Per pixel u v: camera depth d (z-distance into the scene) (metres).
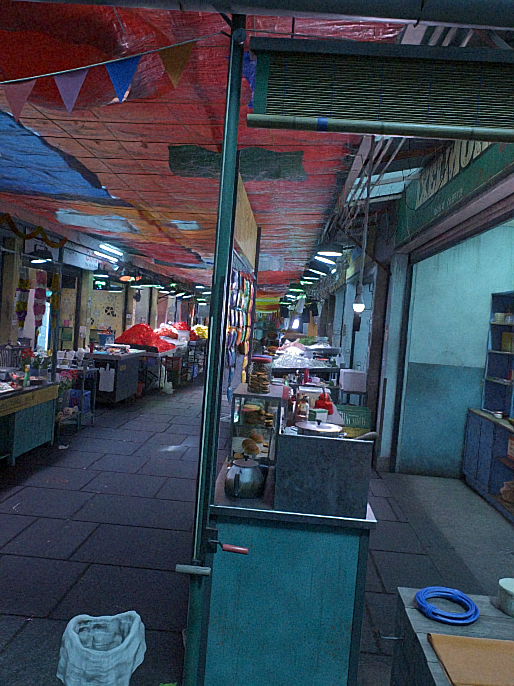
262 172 3.817
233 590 2.116
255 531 2.103
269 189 4.628
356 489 2.064
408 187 5.362
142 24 2.075
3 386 5.369
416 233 4.831
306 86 1.692
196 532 1.755
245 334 3.282
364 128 1.663
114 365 8.519
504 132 1.639
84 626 2.064
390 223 6.397
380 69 1.671
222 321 1.761
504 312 5.838
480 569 3.713
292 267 11.429
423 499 5.168
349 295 10.723
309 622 2.104
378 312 7.167
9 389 5.210
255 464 2.245
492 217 3.549
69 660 1.872
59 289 5.986
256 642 2.119
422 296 5.948
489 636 1.436
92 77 2.239
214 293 1.738
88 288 9.941
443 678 1.246
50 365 7.239
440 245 4.744
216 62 2.349
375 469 6.073
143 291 15.140
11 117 3.215
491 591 3.404
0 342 7.260
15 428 5.208
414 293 5.960
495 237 5.882
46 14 1.936
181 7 1.658
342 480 2.065
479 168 3.290
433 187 4.371
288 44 1.668
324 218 5.896
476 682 1.227
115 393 8.535
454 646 1.364
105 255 9.268
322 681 2.110
